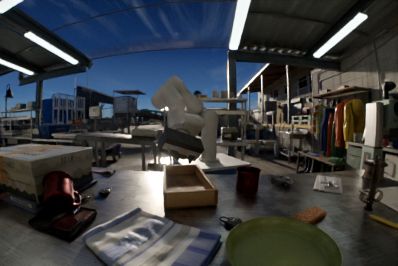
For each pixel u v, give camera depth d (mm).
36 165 337
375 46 1759
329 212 364
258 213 411
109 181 634
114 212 403
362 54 2084
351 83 2488
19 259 174
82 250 245
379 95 1827
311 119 4219
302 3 1701
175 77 907
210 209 446
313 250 237
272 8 1927
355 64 2292
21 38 2122
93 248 242
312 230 278
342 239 250
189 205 450
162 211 430
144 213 378
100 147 4307
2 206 308
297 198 475
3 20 1338
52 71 3355
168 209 443
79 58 3086
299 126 4758
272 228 326
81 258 224
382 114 1073
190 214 419
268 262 230
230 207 454
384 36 1536
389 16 1339
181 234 308
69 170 468
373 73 1914
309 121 4271
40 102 3454
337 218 329
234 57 2976
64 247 240
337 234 270
